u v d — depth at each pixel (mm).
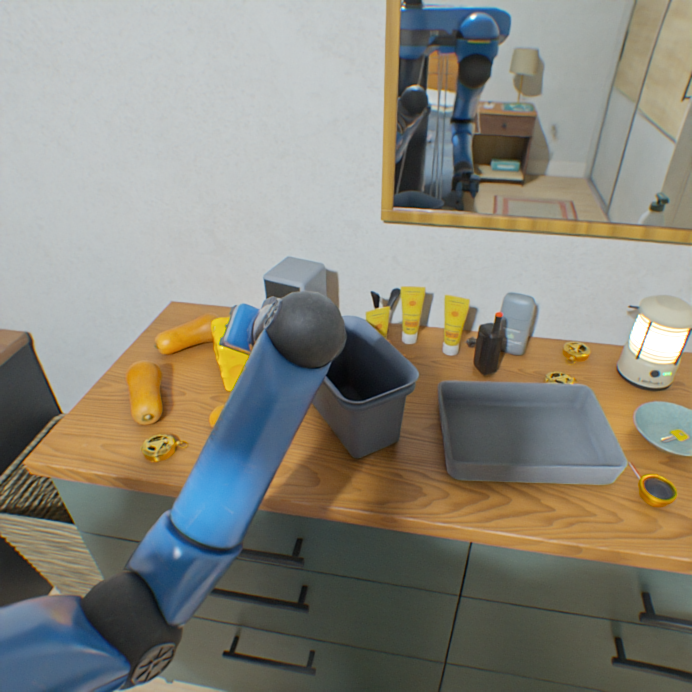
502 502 750
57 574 1354
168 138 997
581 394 899
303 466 802
